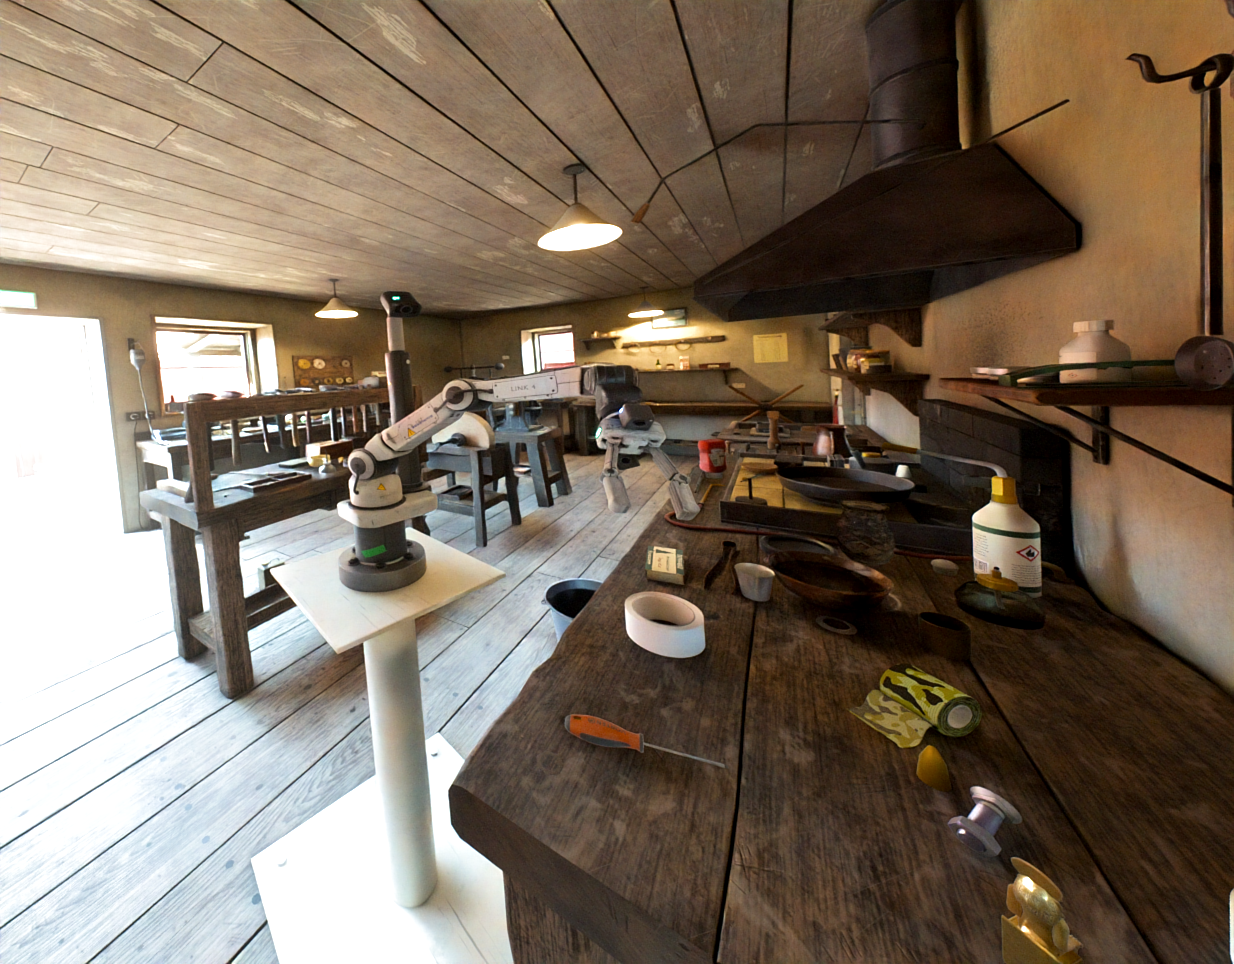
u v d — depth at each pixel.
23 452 5.276
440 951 0.756
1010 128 0.686
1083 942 0.278
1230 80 0.413
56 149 1.424
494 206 2.096
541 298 4.883
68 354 3.343
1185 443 0.510
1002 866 0.321
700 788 0.390
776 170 1.846
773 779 0.395
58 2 0.888
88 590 2.210
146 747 1.226
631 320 4.938
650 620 0.650
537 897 0.360
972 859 0.326
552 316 5.516
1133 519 0.593
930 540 0.818
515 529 2.773
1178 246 0.506
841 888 0.312
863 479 1.072
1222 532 0.473
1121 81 0.574
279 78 1.141
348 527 2.960
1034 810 0.358
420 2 0.931
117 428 3.050
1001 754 0.409
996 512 0.677
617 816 0.370
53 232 2.161
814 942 0.284
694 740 0.440
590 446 5.247
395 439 0.763
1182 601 0.525
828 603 0.629
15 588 2.272
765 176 1.901
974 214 0.765
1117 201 0.591
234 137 1.405
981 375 0.701
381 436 0.786
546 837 0.356
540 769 0.416
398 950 0.760
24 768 1.177
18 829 1.013
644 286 4.438
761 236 2.830
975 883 0.311
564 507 3.165
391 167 1.656
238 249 2.577
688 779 0.399
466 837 0.404
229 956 0.770
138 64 1.069
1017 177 0.789
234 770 1.140
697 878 0.322
